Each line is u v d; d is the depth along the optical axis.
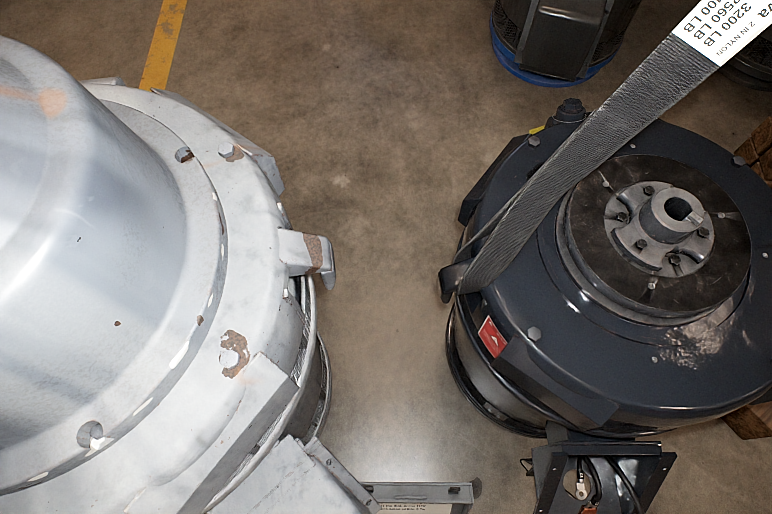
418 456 1.335
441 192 1.679
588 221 0.745
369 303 1.516
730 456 1.332
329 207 1.656
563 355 0.713
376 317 1.497
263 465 0.752
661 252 0.709
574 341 0.722
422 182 1.696
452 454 1.337
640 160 0.790
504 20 1.751
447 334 1.348
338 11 2.041
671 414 0.686
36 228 0.388
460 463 1.328
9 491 0.479
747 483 1.305
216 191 0.632
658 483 0.934
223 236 0.588
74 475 0.499
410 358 1.445
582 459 1.045
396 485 1.082
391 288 1.536
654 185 0.755
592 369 0.705
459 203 1.661
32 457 0.473
